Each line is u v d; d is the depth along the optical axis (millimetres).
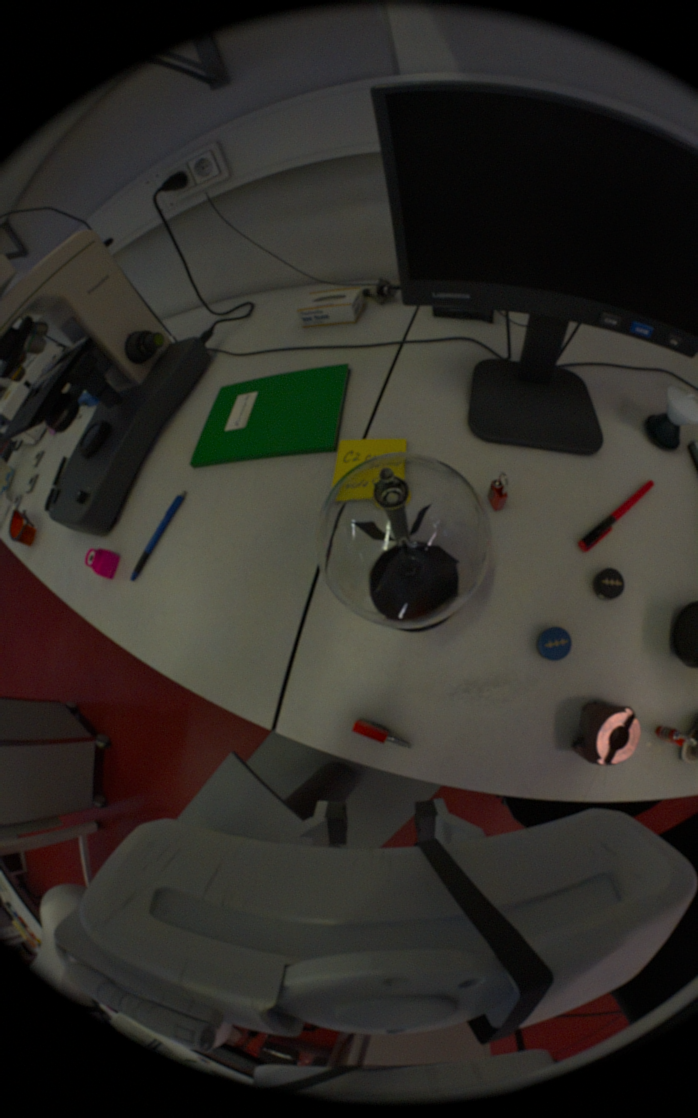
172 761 925
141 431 374
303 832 101
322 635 288
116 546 358
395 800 823
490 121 68
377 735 234
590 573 276
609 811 86
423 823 117
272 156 208
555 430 318
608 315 191
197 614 309
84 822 799
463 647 270
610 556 278
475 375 356
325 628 290
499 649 266
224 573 321
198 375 438
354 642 283
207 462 365
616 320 192
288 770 884
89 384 254
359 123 162
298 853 80
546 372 322
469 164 105
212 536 338
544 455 322
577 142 64
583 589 272
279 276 508
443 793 826
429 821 118
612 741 206
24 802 414
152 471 392
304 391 379
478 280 199
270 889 59
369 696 265
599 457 314
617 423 327
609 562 276
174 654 297
